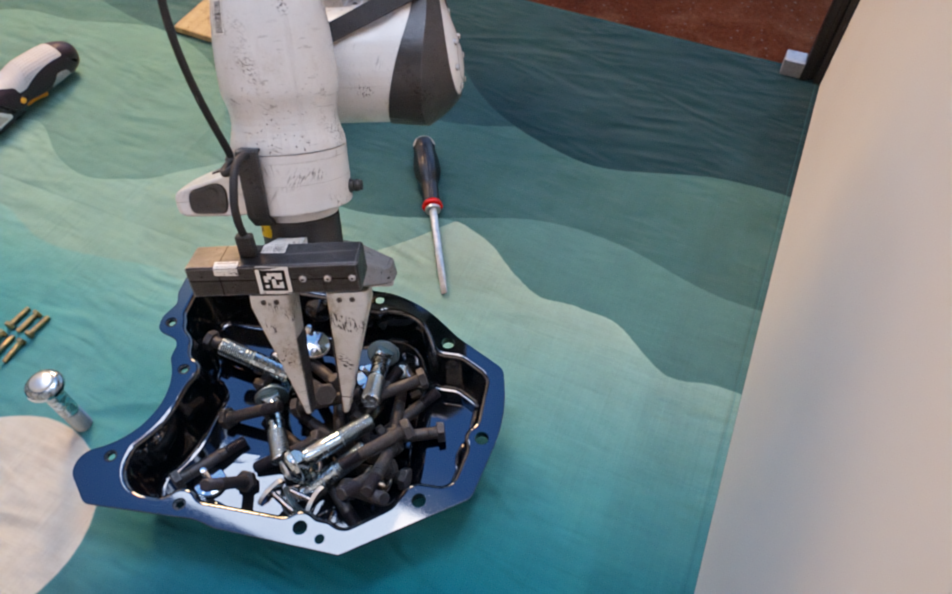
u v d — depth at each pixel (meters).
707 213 0.937
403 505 0.640
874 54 0.722
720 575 0.580
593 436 0.753
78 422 0.734
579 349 0.815
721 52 1.133
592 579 0.670
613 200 0.949
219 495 0.710
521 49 1.133
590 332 0.828
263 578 0.667
